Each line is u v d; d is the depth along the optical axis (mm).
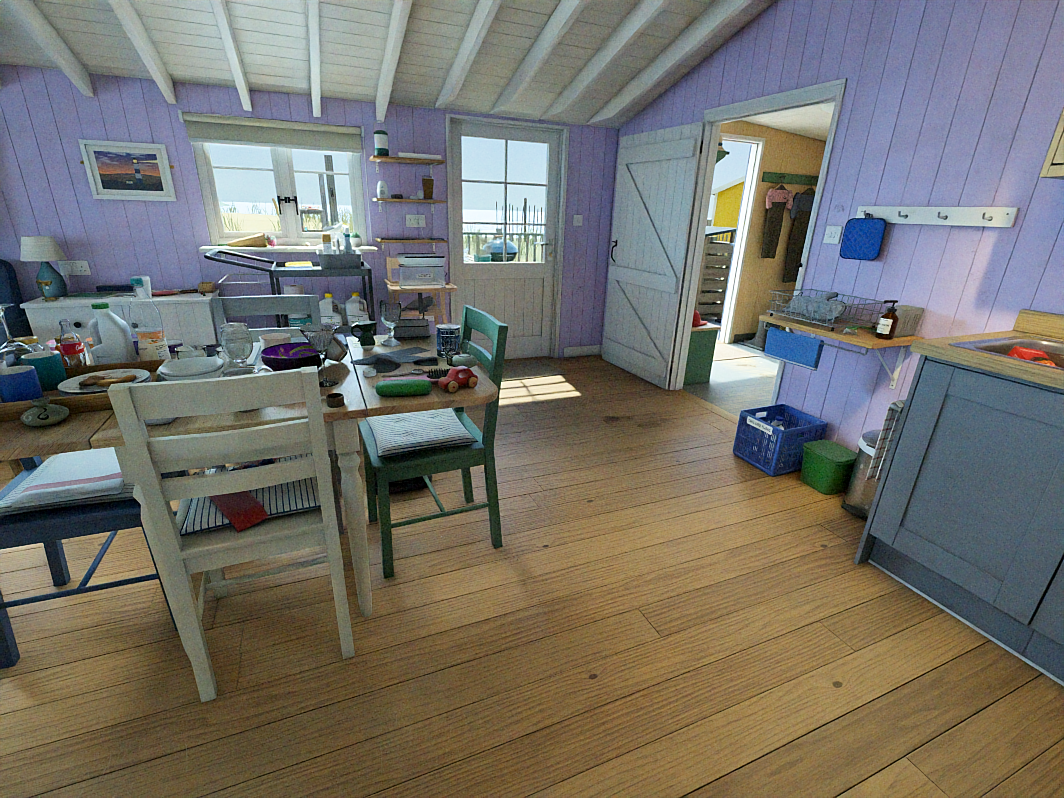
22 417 1154
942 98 2031
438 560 1921
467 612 1679
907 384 2284
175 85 2963
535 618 1664
